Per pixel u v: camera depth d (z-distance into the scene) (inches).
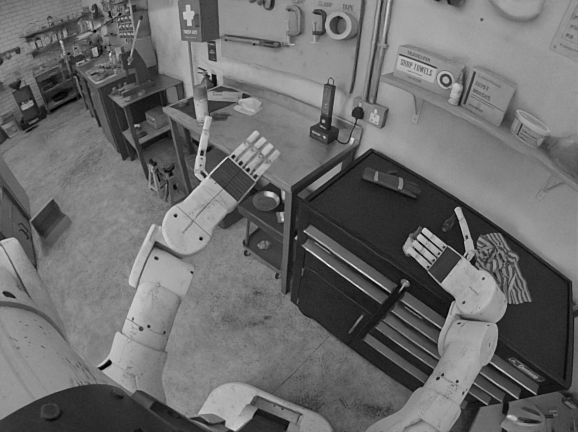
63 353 3.06
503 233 30.99
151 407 3.25
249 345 52.56
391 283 29.28
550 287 24.25
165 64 80.75
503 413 31.56
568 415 28.17
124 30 77.67
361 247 30.14
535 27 16.79
